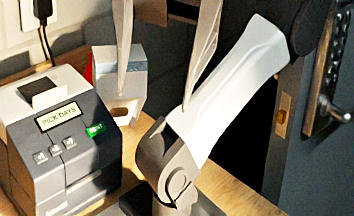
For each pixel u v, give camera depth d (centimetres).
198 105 67.0
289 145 86.0
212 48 54.2
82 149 74.4
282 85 83.8
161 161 64.3
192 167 66.9
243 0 160.1
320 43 79.7
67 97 79.1
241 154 196.9
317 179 101.2
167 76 140.2
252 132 198.5
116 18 49.6
